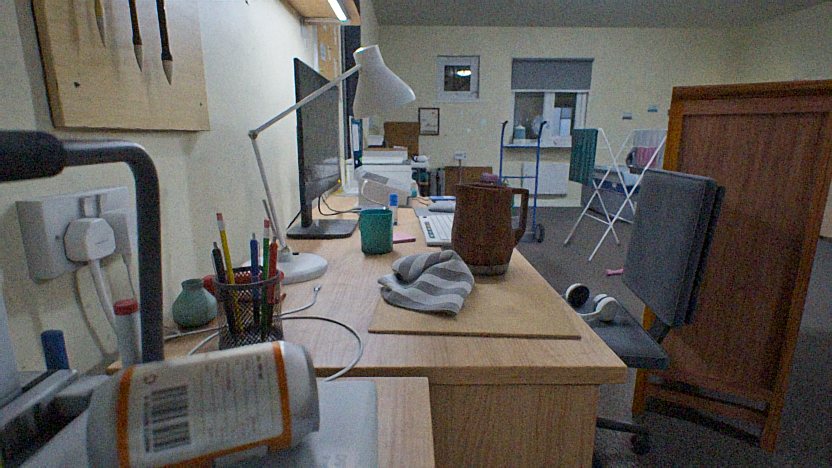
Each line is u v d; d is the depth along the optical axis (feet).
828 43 15.733
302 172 3.212
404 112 20.217
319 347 1.886
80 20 1.747
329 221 4.415
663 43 19.749
